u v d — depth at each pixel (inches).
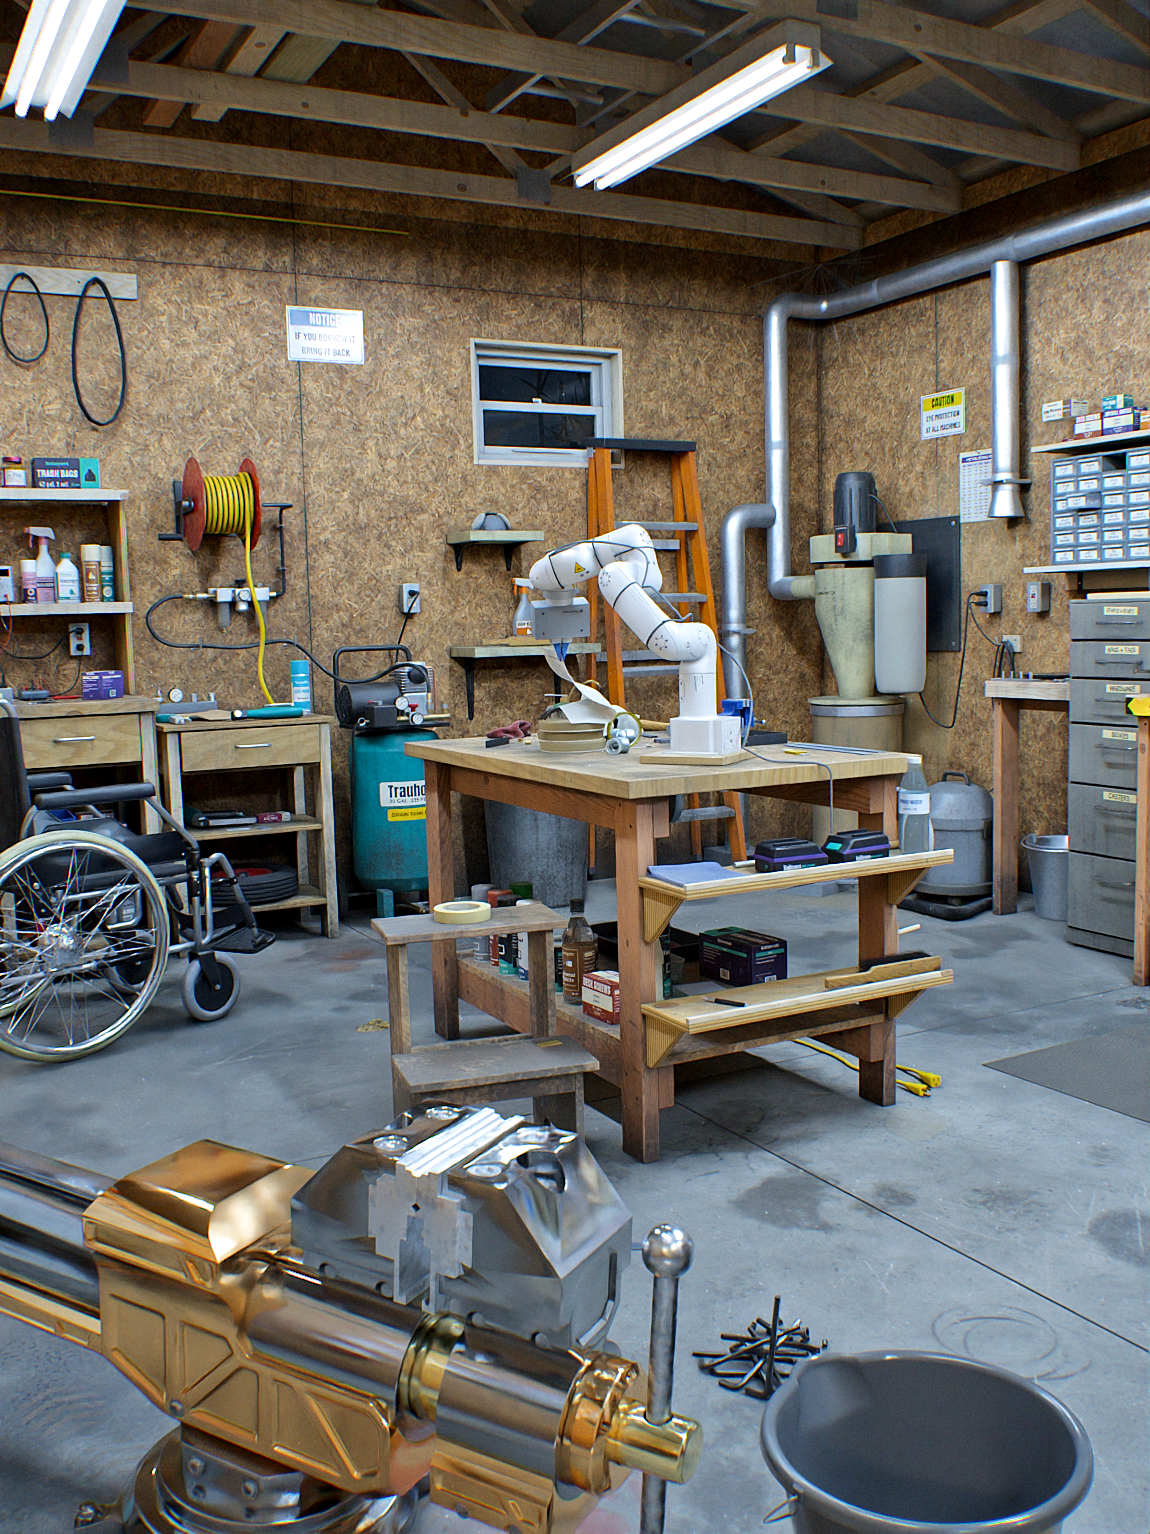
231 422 204.17
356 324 211.68
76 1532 65.38
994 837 202.41
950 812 207.79
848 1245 97.89
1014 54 159.39
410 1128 61.97
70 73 142.98
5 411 189.58
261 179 203.14
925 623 224.38
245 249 202.95
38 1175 72.71
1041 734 213.21
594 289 230.09
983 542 220.81
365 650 213.67
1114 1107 122.89
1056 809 211.67
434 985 151.27
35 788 161.62
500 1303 57.02
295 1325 62.94
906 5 181.72
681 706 121.22
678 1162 114.01
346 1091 133.69
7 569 181.69
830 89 205.98
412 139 213.36
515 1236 56.30
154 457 199.45
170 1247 63.50
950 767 231.28
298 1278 64.49
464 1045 119.19
